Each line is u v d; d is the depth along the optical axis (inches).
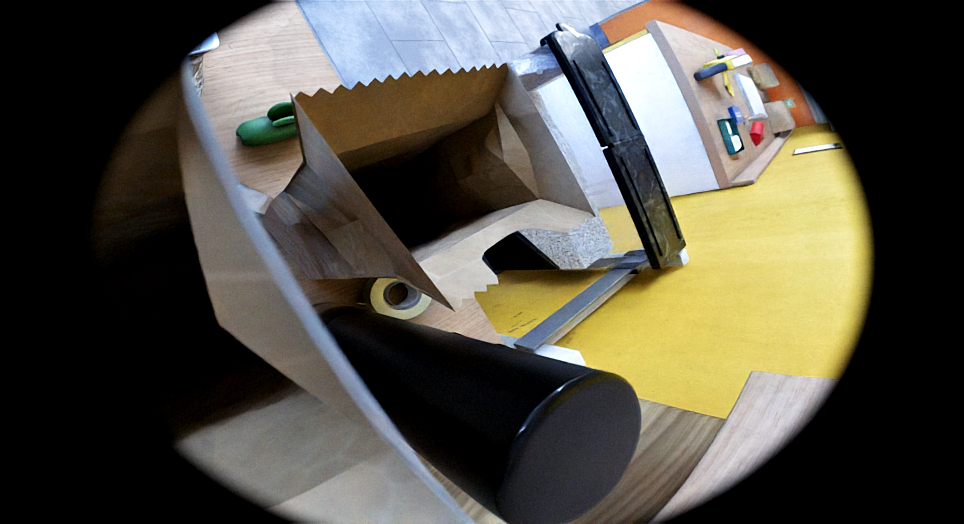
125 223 3.34
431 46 55.03
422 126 5.04
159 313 7.80
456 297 4.30
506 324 20.71
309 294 10.16
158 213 3.35
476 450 2.53
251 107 9.36
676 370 11.67
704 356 11.81
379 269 5.20
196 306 8.34
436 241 6.85
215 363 5.94
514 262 24.92
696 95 31.47
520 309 22.27
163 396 4.38
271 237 9.64
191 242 7.03
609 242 22.02
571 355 12.97
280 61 9.81
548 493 2.47
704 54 36.71
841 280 12.40
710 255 20.23
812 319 11.14
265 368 4.72
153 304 7.73
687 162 36.36
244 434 2.82
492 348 3.92
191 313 8.26
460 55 58.62
